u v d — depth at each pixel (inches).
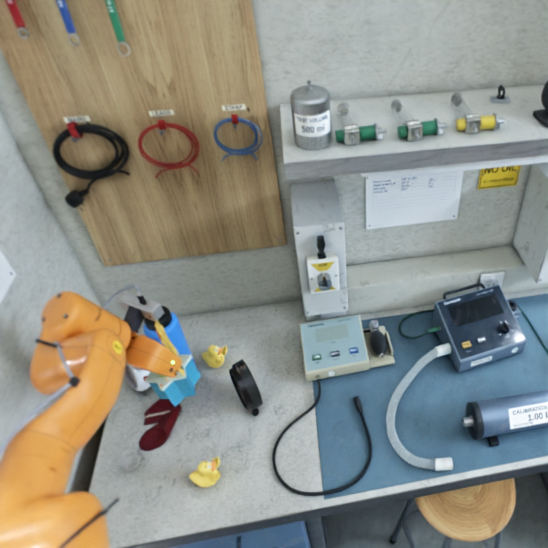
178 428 48.17
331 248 47.20
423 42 43.63
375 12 41.23
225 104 43.18
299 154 37.98
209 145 45.33
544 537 76.04
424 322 58.47
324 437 47.50
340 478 44.56
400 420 48.91
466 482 44.91
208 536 41.77
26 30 35.77
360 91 45.42
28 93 39.53
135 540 40.69
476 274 58.75
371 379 52.46
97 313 30.98
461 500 53.62
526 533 76.45
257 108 43.96
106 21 37.35
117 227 49.01
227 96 42.76
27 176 43.54
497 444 46.74
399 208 54.83
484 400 50.67
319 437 47.50
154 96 41.57
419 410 49.75
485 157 39.14
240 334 56.99
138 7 37.16
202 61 40.52
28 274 41.94
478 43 44.65
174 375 35.58
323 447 46.75
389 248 58.67
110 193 46.51
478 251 61.07
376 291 57.30
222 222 51.03
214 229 51.40
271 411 49.63
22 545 21.06
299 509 42.62
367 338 55.74
